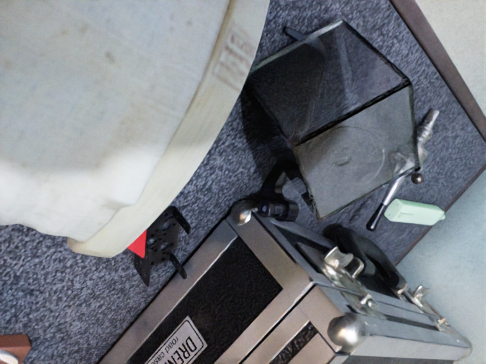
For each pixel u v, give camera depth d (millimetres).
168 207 388
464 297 681
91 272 387
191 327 418
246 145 395
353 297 408
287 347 371
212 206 418
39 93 97
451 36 777
